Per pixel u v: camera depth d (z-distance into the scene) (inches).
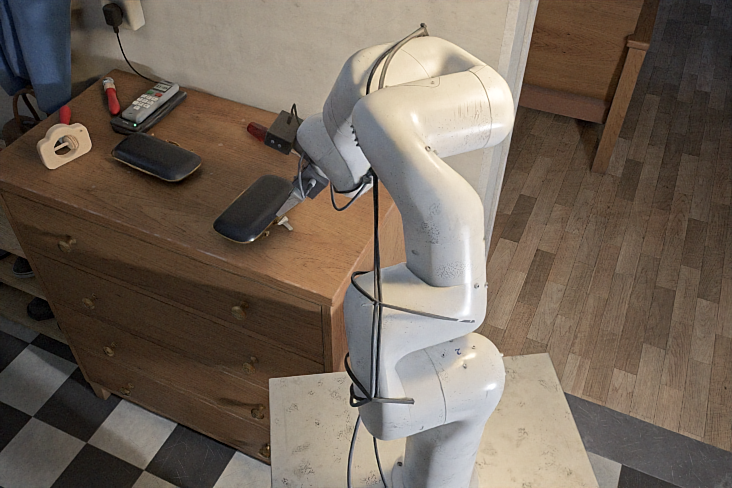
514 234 102.14
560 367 85.28
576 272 96.75
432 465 33.99
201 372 65.12
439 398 29.37
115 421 79.51
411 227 27.27
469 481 37.20
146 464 75.75
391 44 31.17
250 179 56.62
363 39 54.43
